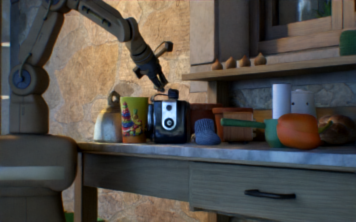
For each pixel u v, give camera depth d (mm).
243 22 2660
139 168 1886
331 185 1292
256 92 2383
